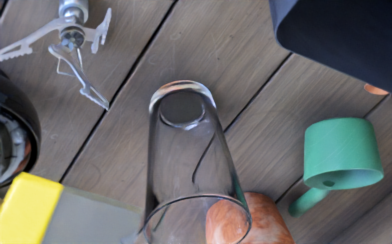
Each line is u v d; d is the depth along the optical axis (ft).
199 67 1.913
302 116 2.126
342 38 1.417
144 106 2.015
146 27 1.780
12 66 1.837
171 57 1.872
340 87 2.040
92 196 0.239
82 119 2.030
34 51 1.804
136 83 1.937
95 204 0.234
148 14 1.747
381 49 1.490
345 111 2.129
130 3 1.714
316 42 1.343
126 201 2.384
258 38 1.852
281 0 1.229
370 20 1.553
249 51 1.886
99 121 2.060
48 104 1.965
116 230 0.227
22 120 1.670
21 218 0.218
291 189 2.437
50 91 1.925
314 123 2.159
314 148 2.039
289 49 1.267
